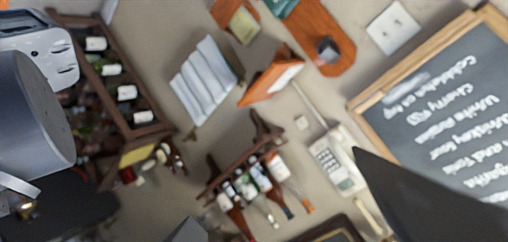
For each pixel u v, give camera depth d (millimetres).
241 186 1381
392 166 65
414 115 998
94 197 2186
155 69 1721
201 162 1671
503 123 880
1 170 145
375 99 1018
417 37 955
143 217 2147
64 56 218
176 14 1532
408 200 52
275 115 1320
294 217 1382
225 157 1555
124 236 2369
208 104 1426
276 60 1086
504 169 903
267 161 1262
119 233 2405
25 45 196
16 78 141
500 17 833
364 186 1124
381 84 988
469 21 864
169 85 1683
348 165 1072
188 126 1668
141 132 1585
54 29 203
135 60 1808
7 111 138
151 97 1750
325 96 1169
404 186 56
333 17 1083
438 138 974
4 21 199
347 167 1078
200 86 1437
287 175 1230
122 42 1842
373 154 75
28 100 141
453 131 947
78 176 2202
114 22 1843
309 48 1144
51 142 148
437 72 937
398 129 1035
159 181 1941
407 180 58
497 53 856
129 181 1745
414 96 986
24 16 207
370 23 1023
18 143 142
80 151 1852
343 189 1169
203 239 104
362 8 1027
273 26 1233
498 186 920
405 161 1045
